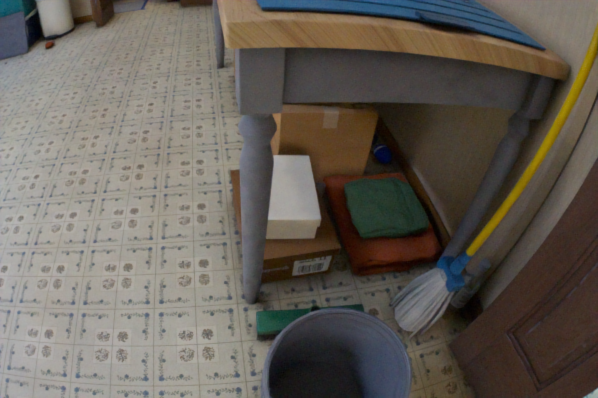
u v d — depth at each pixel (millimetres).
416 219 1054
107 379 814
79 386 792
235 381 823
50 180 1346
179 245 1125
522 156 679
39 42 2571
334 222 1179
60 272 1046
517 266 707
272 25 423
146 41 2320
